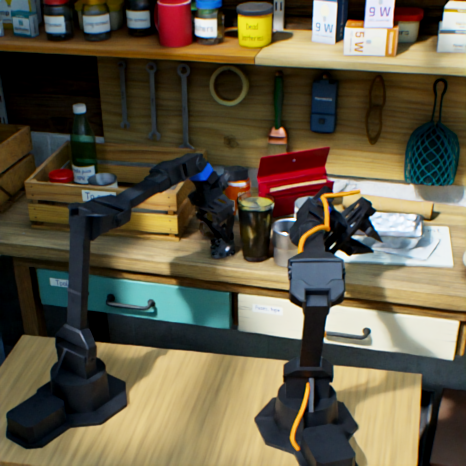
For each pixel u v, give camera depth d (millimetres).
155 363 2177
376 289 2068
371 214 1921
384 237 2147
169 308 2300
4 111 2663
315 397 1898
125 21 2411
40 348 2252
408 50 2091
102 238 2316
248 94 2402
